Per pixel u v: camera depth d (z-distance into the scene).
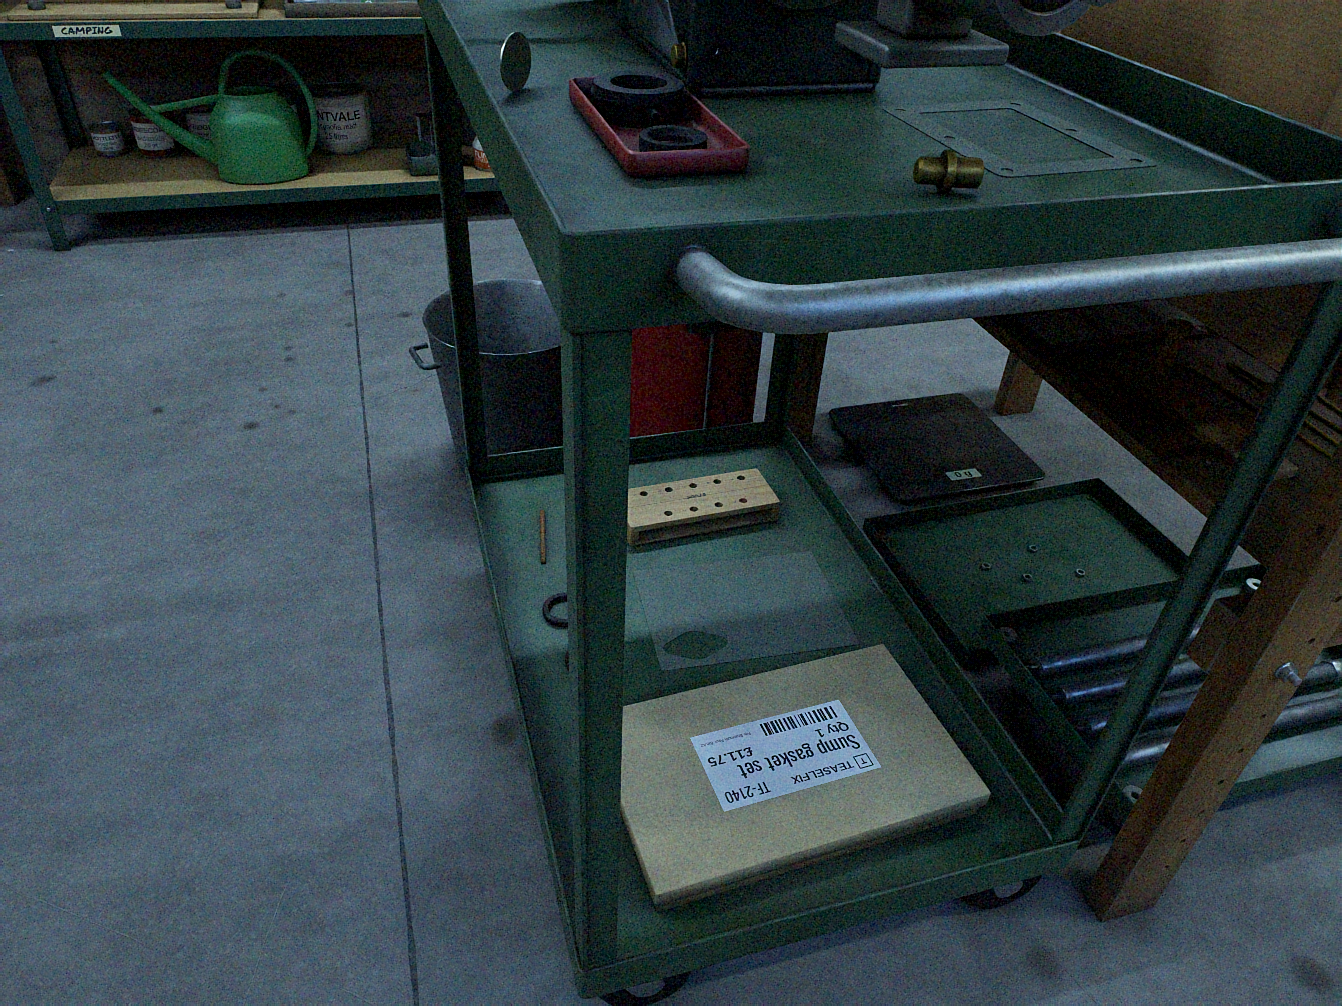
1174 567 1.537
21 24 2.031
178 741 1.187
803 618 1.206
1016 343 1.169
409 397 1.851
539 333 1.693
